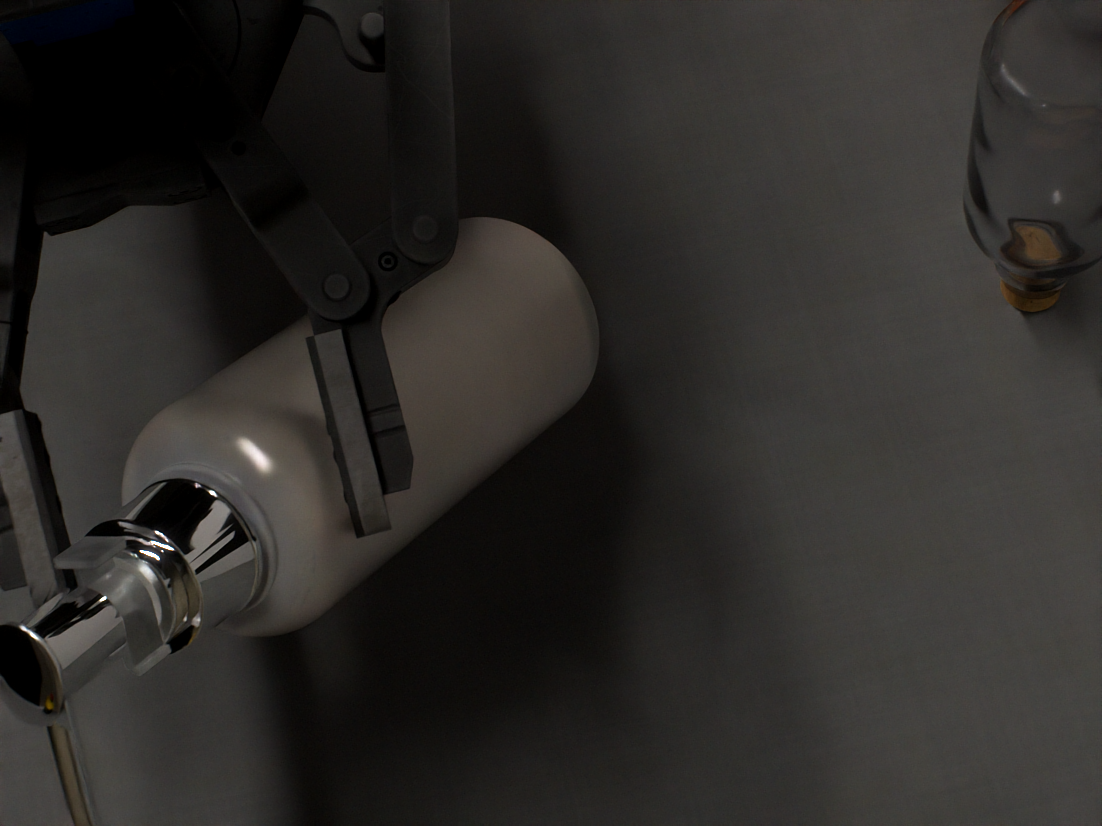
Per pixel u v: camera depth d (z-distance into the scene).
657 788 0.638
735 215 0.717
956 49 0.740
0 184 0.493
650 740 0.645
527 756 0.644
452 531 0.675
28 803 0.645
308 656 0.660
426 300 0.566
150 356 0.705
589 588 0.665
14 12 0.413
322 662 0.659
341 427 0.500
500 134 0.734
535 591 0.666
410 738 0.648
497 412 0.566
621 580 0.666
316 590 0.519
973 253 0.707
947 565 0.663
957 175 0.719
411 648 0.660
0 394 0.499
